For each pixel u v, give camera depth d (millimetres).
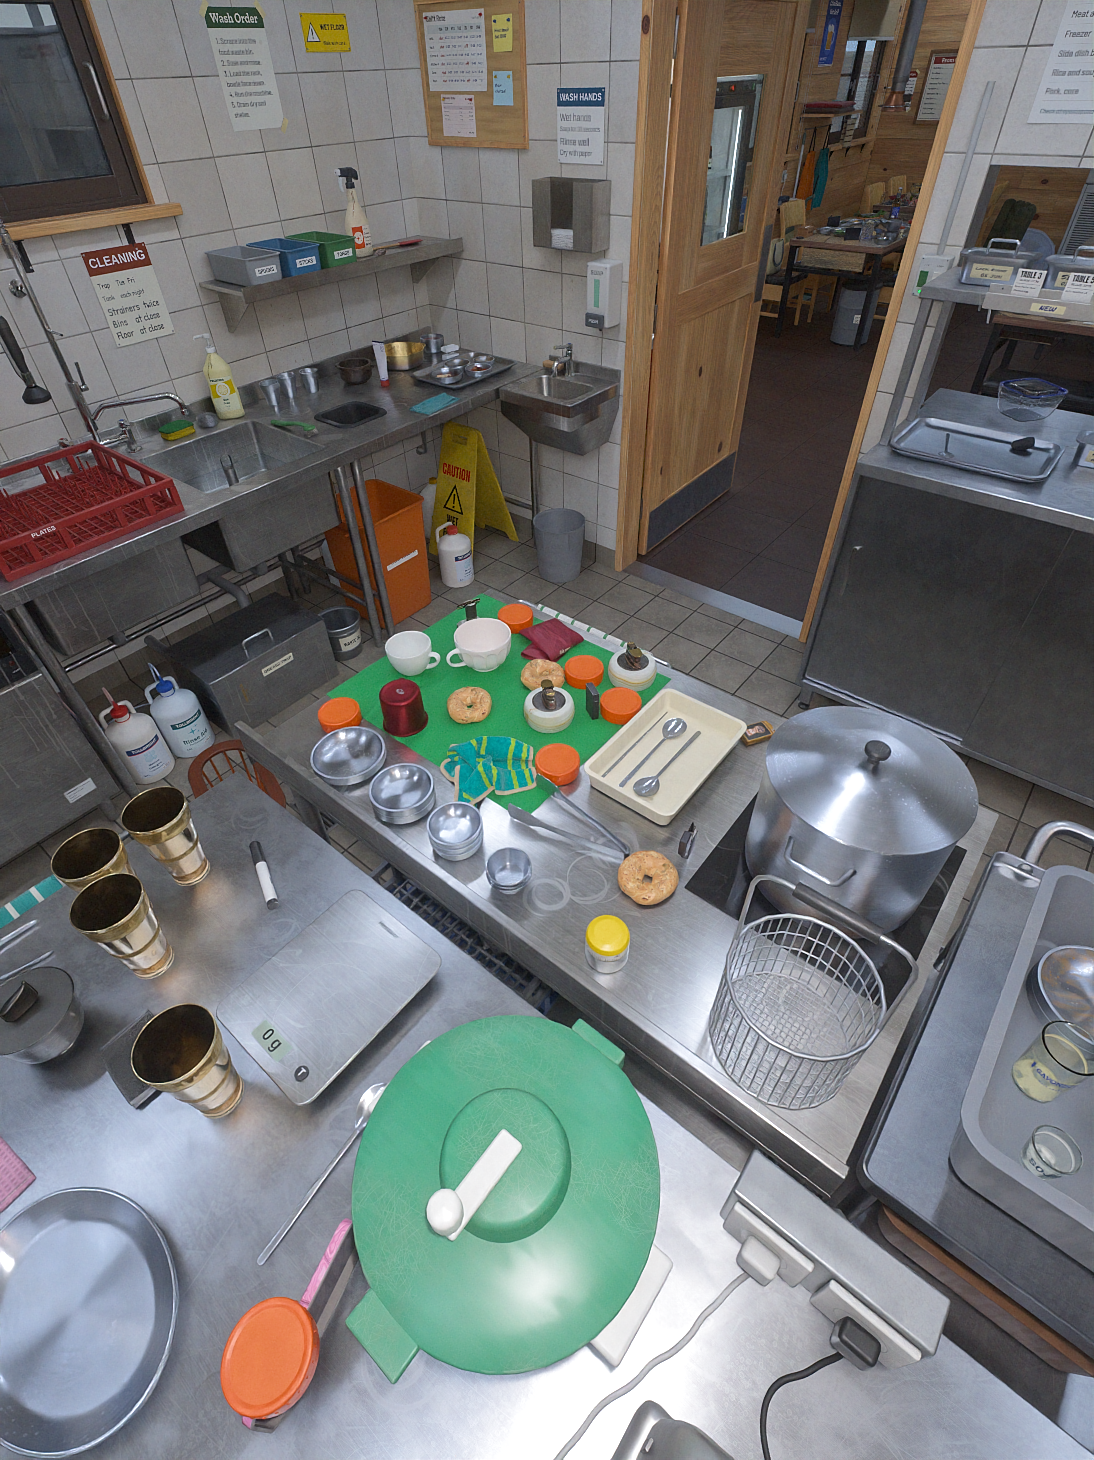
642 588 3272
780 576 3315
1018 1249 798
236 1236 786
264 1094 894
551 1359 549
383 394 2809
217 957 1035
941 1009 1000
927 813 896
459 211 2885
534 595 3253
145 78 2134
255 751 1314
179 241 2379
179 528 2070
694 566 3401
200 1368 706
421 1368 702
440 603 3226
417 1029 949
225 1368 624
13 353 1925
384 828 1120
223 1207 806
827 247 5493
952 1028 980
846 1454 651
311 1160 838
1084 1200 828
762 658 2868
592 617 3112
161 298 2403
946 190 1895
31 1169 839
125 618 2136
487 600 1705
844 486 2481
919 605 2135
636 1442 609
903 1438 657
